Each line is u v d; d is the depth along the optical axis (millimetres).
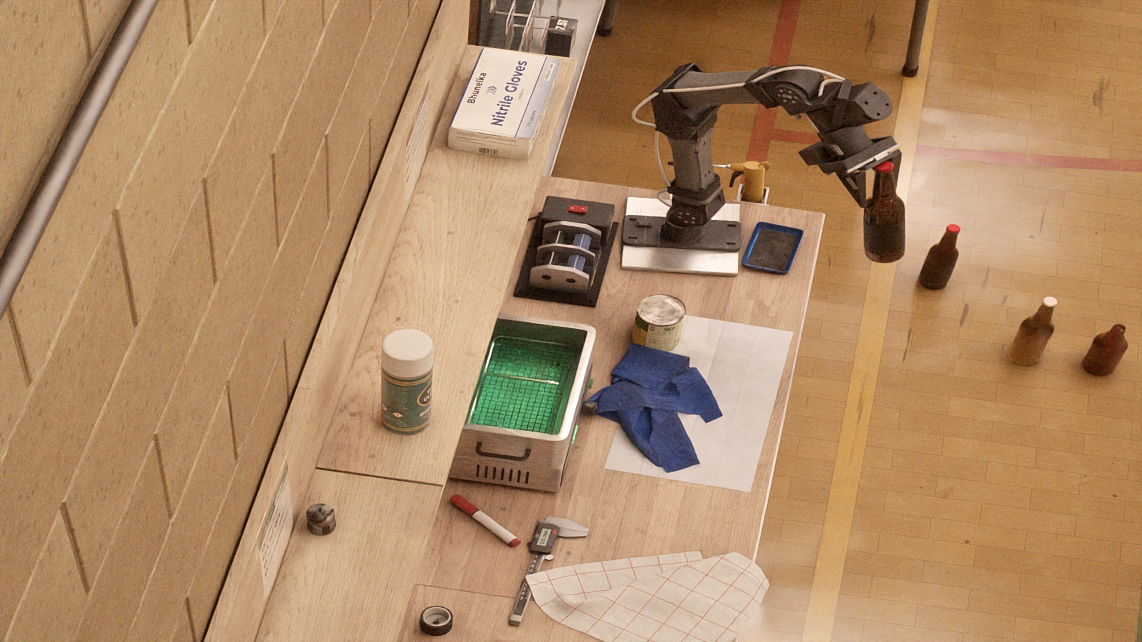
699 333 4033
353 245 3332
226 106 2348
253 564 3019
